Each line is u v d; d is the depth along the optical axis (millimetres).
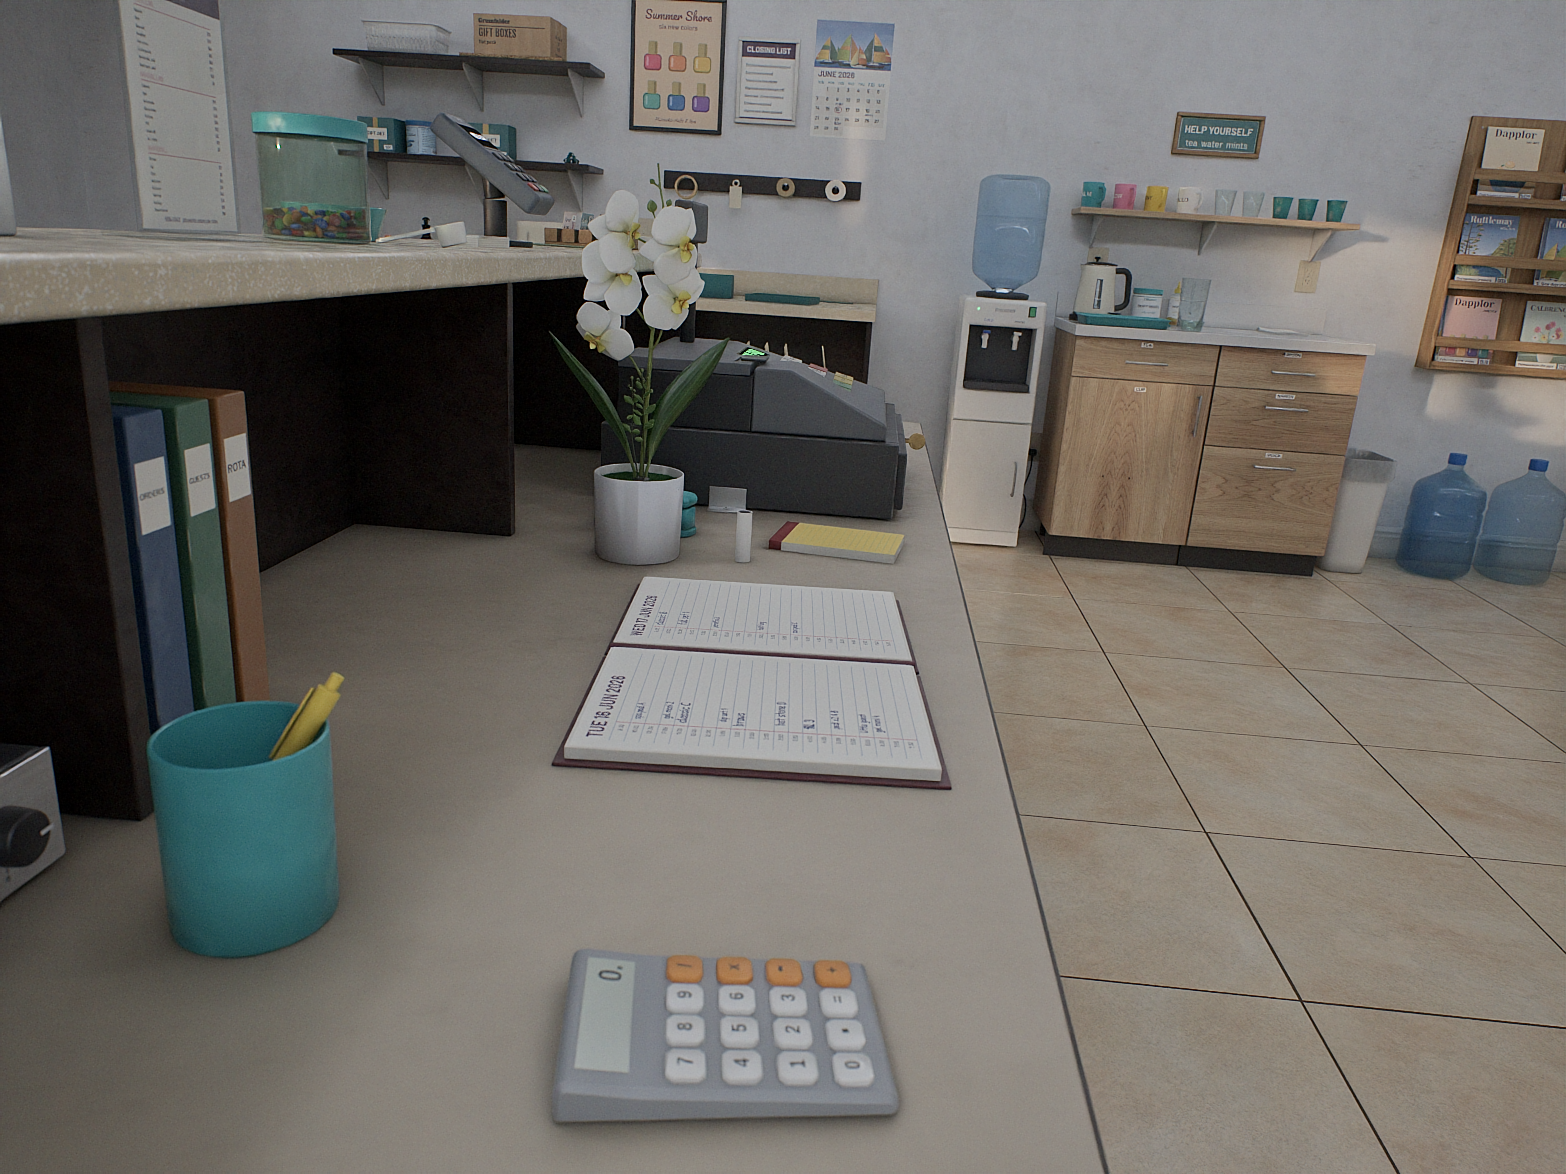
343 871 600
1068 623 3525
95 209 4652
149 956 522
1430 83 4116
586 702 807
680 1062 451
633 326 2314
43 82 4351
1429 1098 1559
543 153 4442
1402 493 4561
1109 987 1754
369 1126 433
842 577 1200
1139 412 4074
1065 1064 491
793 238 4460
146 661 650
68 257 502
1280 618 3722
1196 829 2271
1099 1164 438
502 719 799
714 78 4304
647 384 1179
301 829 525
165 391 699
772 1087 448
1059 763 2531
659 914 580
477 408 1233
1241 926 1942
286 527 1136
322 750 532
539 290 1752
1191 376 4021
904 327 4527
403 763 724
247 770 499
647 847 643
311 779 525
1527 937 1965
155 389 704
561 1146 429
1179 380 4029
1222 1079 1569
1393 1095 1560
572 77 4194
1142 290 4273
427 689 842
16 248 509
